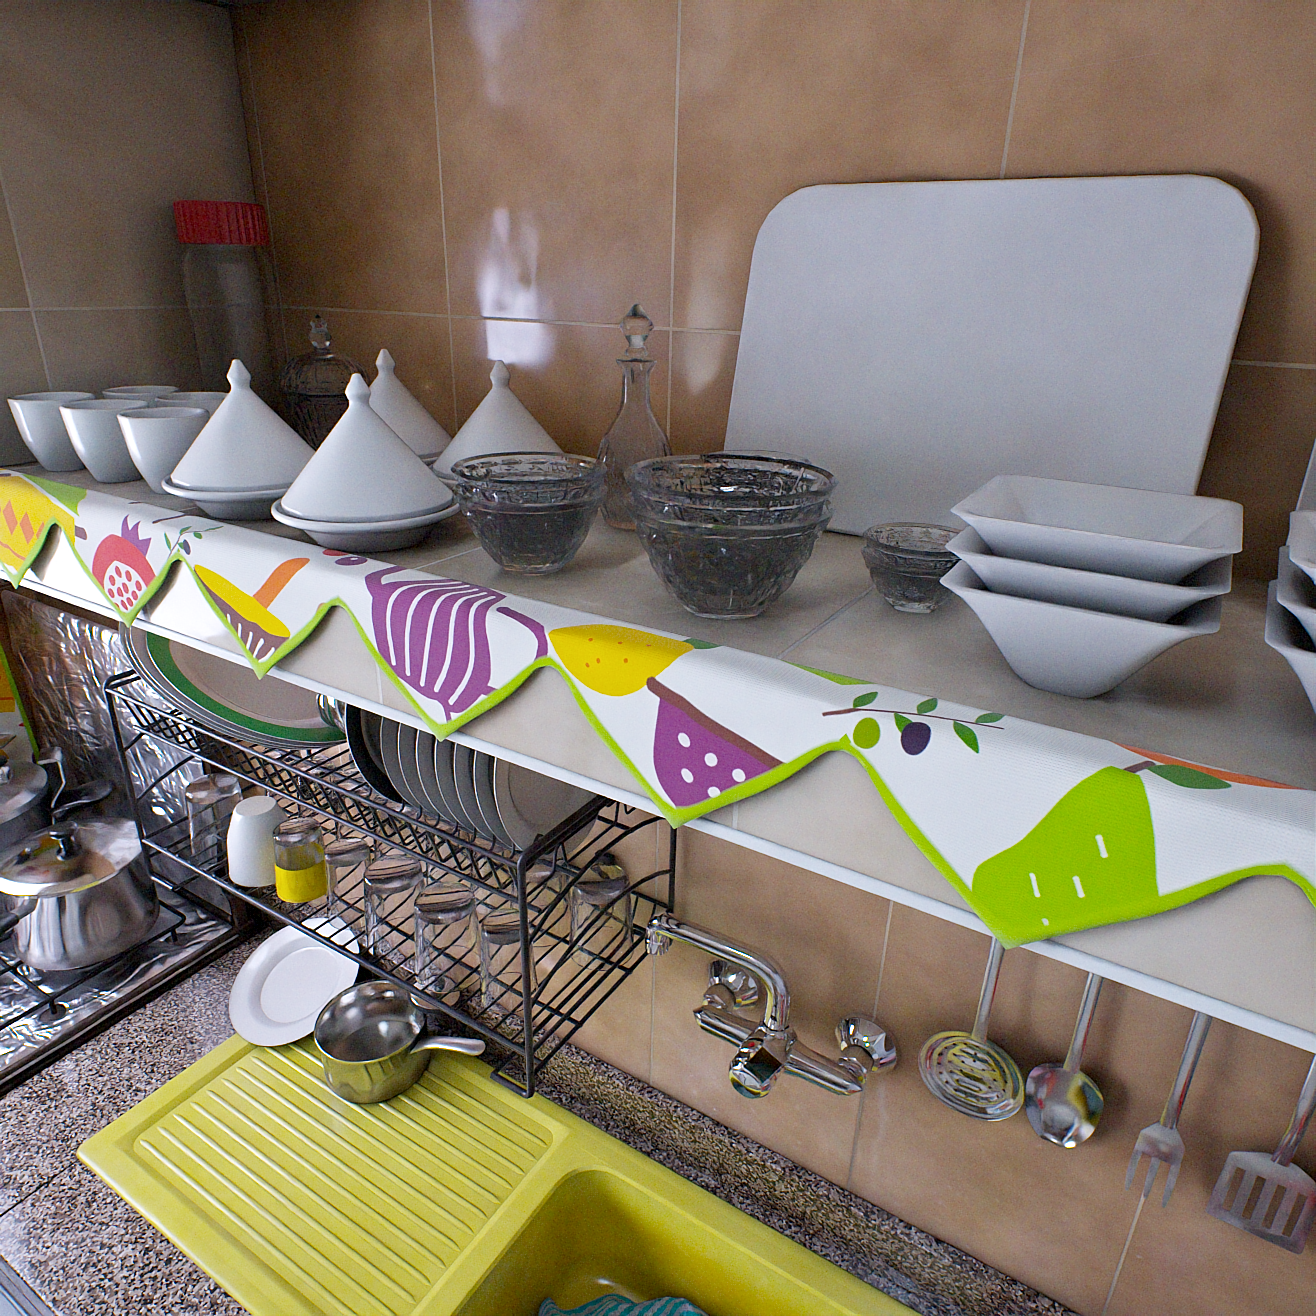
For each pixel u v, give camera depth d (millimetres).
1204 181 531
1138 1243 801
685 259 728
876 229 629
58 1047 1198
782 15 632
